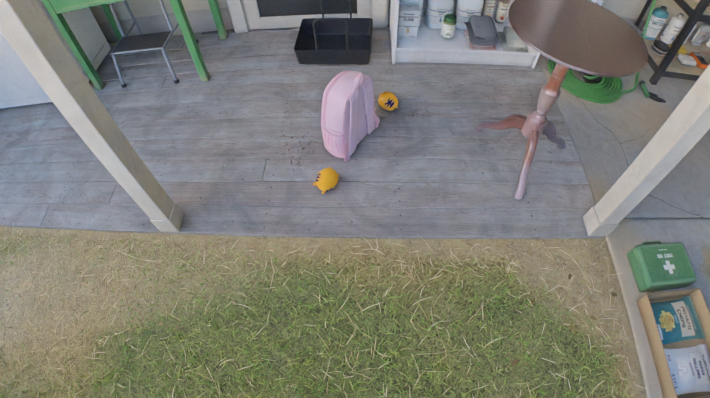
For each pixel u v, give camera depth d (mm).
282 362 1334
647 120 1931
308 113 2023
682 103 973
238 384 1293
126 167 1253
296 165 1828
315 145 1893
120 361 1339
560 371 1259
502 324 1373
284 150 1884
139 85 2259
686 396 1139
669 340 1243
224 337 1393
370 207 1680
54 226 1691
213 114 2059
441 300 1440
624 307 1380
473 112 1981
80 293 1500
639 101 2020
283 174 1801
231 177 1805
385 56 2276
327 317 1423
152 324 1426
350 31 2384
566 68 1320
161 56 2422
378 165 1806
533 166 1767
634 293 1391
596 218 1481
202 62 2127
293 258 1568
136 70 2356
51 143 2025
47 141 2038
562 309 1388
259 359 1343
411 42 2163
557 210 1626
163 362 1330
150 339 1391
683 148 1032
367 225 1629
